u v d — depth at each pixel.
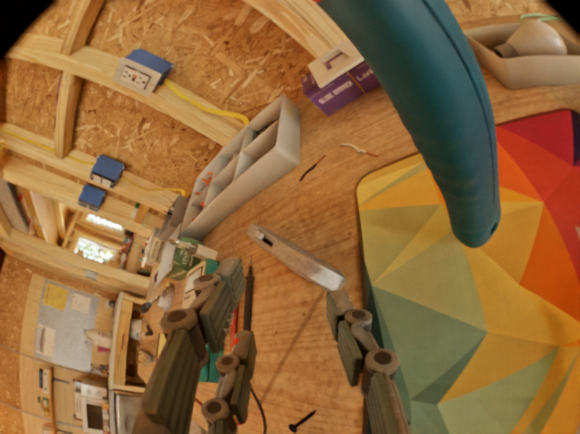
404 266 0.160
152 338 0.573
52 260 1.231
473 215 0.094
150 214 0.858
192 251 0.364
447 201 0.100
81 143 0.432
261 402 0.218
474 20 0.120
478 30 0.092
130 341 1.980
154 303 0.638
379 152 0.204
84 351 1.536
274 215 0.294
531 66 0.062
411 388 0.130
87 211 0.665
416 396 0.126
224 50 0.306
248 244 0.317
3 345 0.746
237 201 0.354
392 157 0.192
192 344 0.078
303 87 0.254
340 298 0.143
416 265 0.153
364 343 0.104
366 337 0.109
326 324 0.194
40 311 1.221
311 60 0.343
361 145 0.224
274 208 0.299
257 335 0.251
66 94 0.215
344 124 0.254
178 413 0.051
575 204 0.069
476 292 0.119
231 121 0.477
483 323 0.111
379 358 0.091
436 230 0.148
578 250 0.067
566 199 0.075
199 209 0.491
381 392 0.076
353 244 0.198
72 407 1.230
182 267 0.395
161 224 0.894
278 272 0.256
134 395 1.449
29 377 0.931
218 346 0.089
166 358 0.058
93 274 1.338
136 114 0.414
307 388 0.187
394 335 0.151
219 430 0.087
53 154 0.372
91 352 1.595
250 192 0.336
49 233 2.432
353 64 0.185
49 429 0.854
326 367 0.182
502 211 0.114
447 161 0.066
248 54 0.323
